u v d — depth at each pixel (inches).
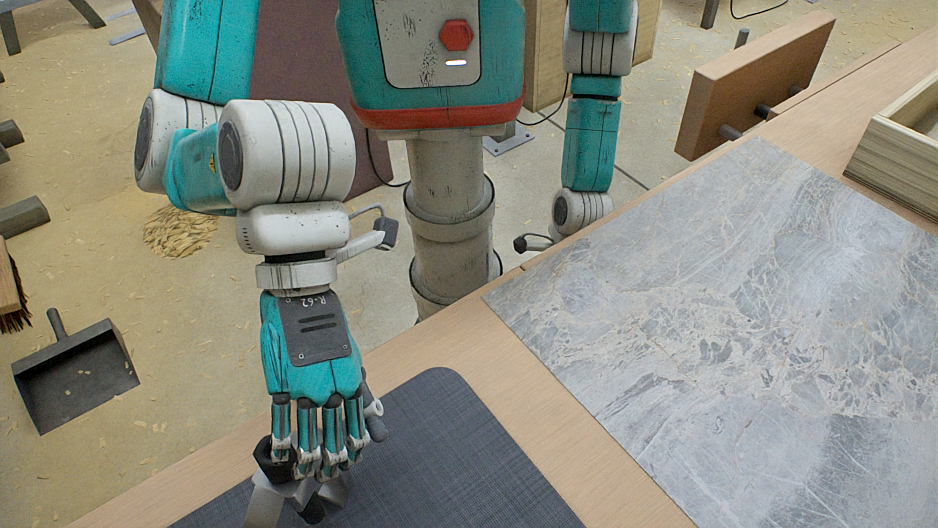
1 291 65.50
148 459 56.38
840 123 30.81
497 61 22.28
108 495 54.29
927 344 21.84
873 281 23.87
